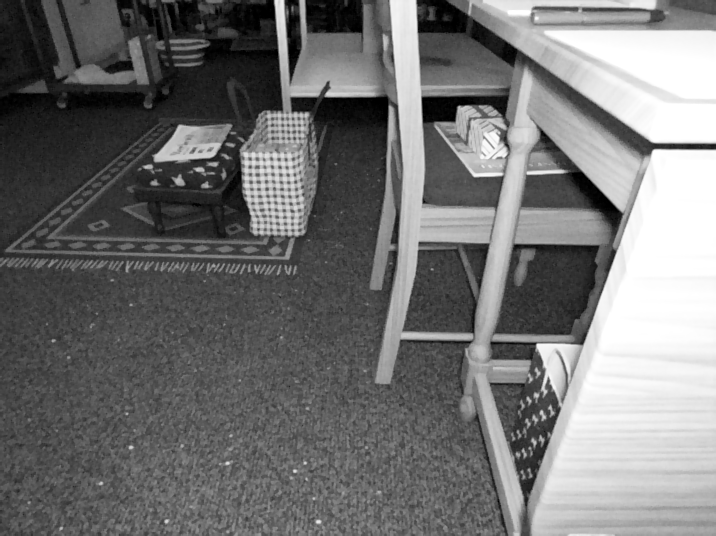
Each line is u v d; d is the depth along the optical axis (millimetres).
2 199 1834
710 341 296
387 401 1039
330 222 1697
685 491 384
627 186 395
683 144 310
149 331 1221
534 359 818
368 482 884
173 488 872
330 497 859
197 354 1154
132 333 1214
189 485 877
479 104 2930
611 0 661
